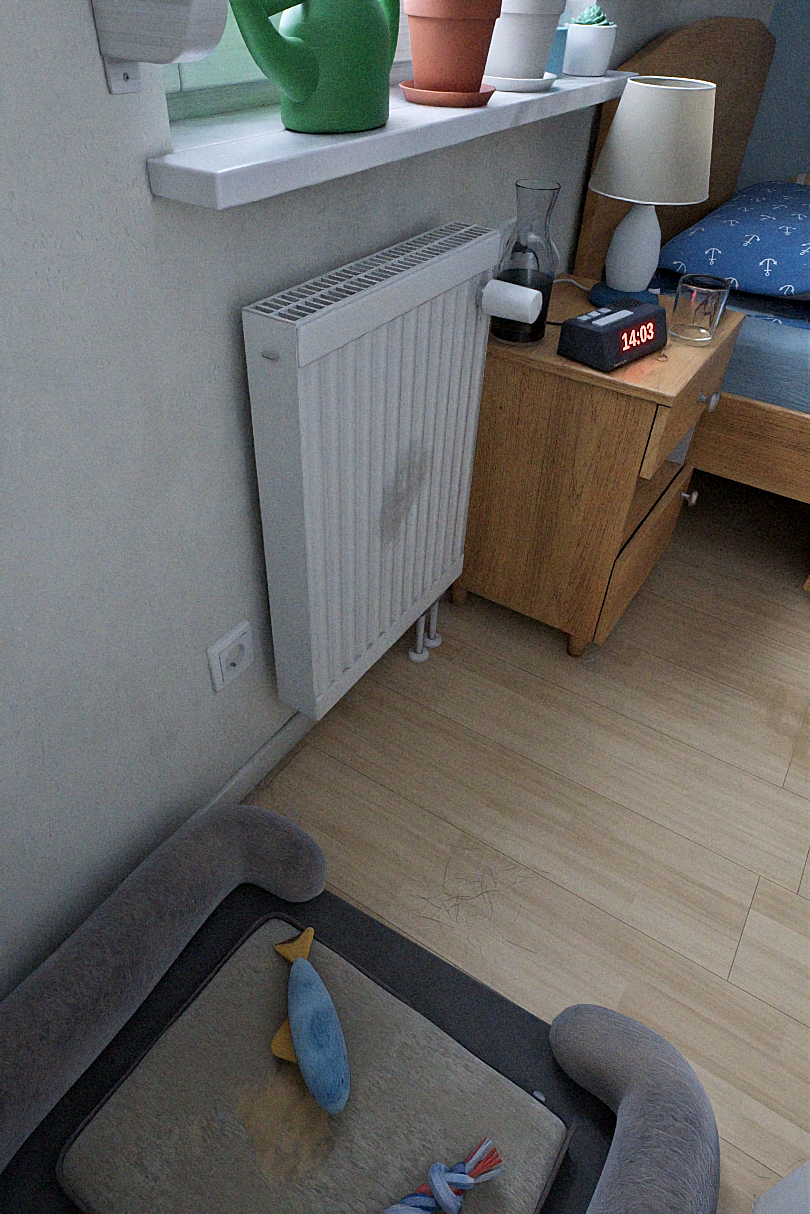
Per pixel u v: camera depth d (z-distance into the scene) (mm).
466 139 926
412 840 1197
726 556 1800
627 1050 853
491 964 1054
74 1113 878
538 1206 793
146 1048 894
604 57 1213
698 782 1301
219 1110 839
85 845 960
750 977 1053
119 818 998
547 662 1509
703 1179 755
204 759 1119
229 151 696
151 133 661
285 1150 814
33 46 555
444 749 1336
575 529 1335
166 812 1087
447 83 931
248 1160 804
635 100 1171
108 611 837
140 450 788
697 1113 796
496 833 1212
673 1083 817
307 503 909
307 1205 781
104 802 959
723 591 1699
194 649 996
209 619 999
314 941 994
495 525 1429
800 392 1480
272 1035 899
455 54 908
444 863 1169
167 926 937
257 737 1229
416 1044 896
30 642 762
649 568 1592
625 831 1223
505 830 1216
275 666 1130
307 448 866
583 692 1451
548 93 1064
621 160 1208
